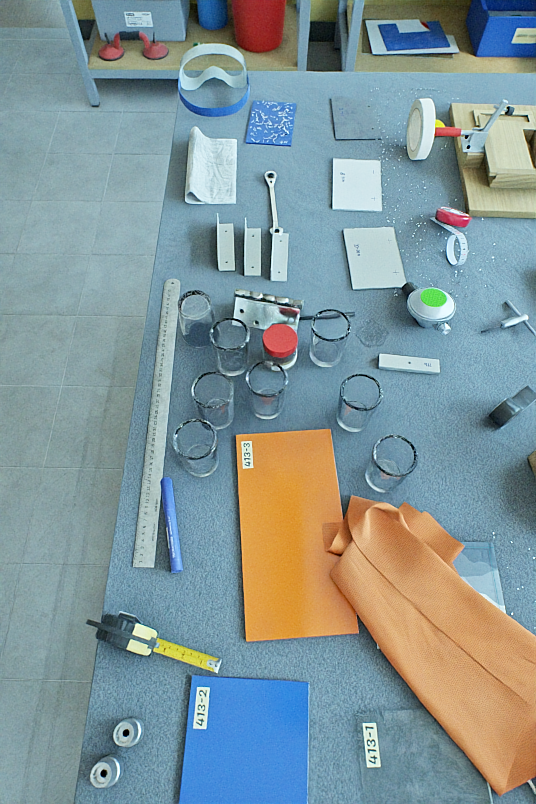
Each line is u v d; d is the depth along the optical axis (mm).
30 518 1660
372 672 690
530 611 723
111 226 2237
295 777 634
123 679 687
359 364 907
